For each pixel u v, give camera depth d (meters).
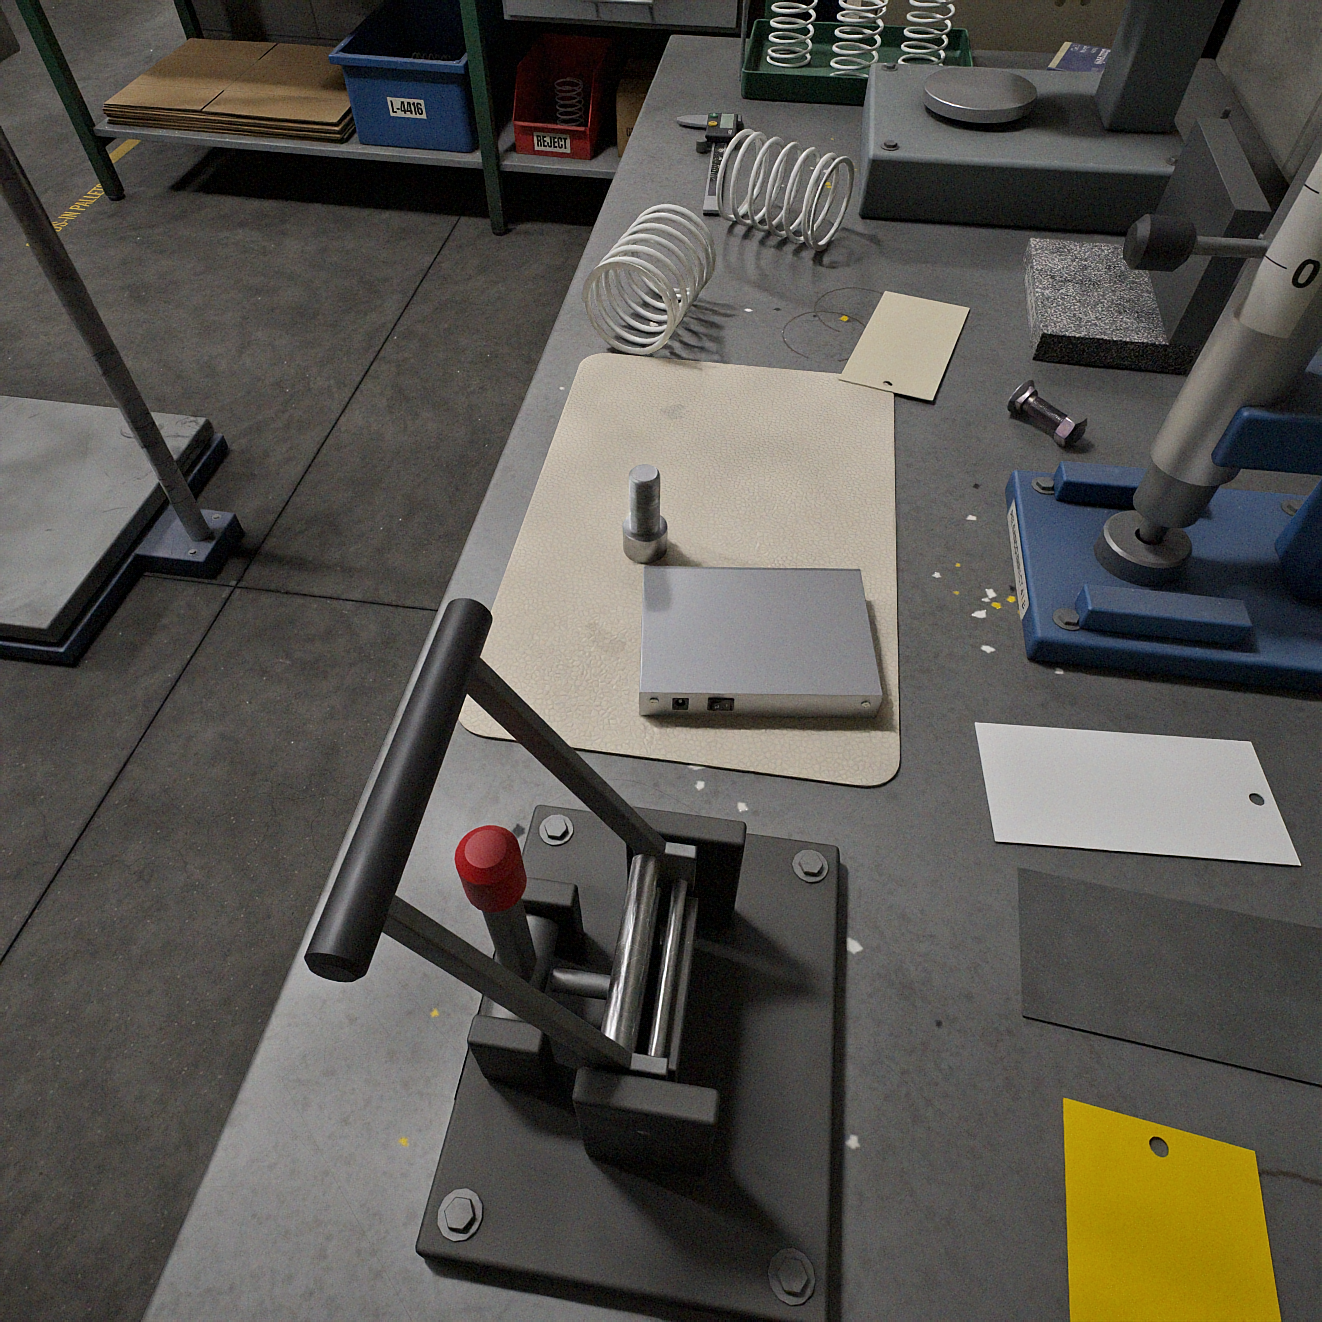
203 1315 0.357
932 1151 0.393
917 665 0.560
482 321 2.364
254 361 2.244
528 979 0.380
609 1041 0.313
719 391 0.735
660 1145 0.341
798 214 0.930
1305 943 0.449
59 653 1.613
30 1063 1.221
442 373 2.218
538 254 2.583
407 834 0.251
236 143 2.591
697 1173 0.369
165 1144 1.160
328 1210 0.379
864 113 1.024
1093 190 0.873
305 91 2.675
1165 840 0.484
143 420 1.567
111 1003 1.269
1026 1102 0.405
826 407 0.722
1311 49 1.004
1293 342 0.446
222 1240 0.373
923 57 1.181
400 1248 0.370
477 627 0.297
